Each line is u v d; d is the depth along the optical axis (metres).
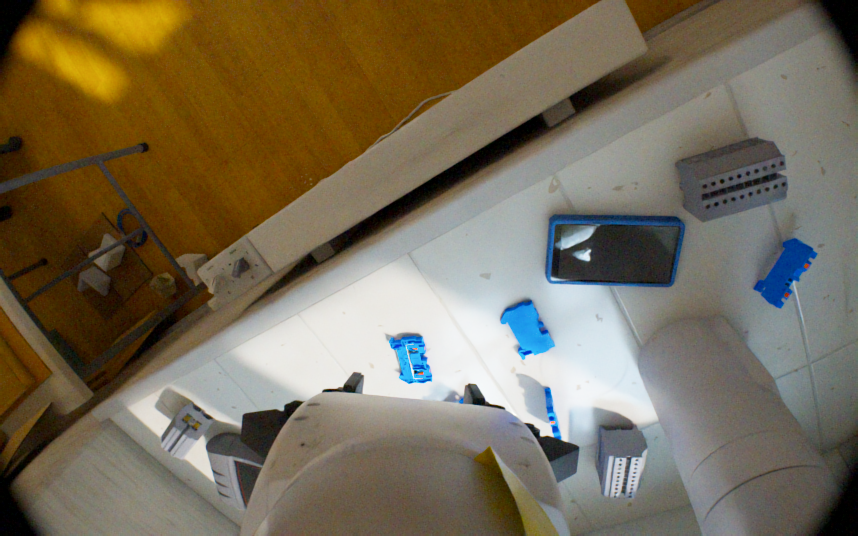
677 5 0.908
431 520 0.060
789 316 0.342
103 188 1.404
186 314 1.573
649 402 0.404
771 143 0.262
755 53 0.268
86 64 1.218
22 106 1.325
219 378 0.495
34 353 0.767
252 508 0.099
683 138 0.302
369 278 0.400
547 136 0.498
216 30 1.116
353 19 1.051
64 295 1.676
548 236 0.345
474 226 0.360
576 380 0.407
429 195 0.643
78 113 1.297
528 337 0.389
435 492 0.069
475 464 0.087
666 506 0.460
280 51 1.114
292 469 0.104
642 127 0.305
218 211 1.358
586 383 0.407
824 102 0.269
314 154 1.221
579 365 0.400
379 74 1.099
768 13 0.409
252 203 1.324
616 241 0.331
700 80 0.284
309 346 0.447
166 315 1.123
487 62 1.042
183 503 0.597
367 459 0.084
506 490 0.081
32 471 0.603
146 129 1.280
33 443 1.125
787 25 0.254
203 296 1.520
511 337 0.400
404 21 1.034
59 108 1.302
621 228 0.326
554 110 0.534
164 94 1.220
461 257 0.374
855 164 0.280
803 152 0.287
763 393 0.264
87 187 1.416
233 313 0.787
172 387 0.520
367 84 1.114
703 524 0.234
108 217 1.453
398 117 1.137
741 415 0.251
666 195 0.321
